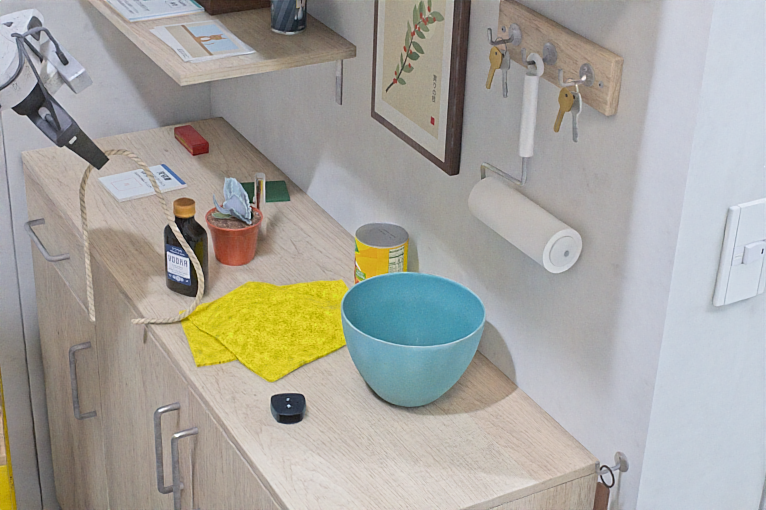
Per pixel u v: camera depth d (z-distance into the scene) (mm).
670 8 1383
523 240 1598
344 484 1608
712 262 1492
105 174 2310
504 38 1630
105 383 2192
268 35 2030
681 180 1423
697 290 1500
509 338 1795
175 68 1902
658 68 1418
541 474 1637
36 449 2734
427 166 1893
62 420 2531
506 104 1685
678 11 1373
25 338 2606
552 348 1708
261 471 1625
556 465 1653
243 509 1711
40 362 2645
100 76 2446
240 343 1834
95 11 2388
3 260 2511
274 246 2110
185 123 2507
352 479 1617
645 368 1546
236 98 2461
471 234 1826
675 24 1381
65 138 1650
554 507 1660
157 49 1964
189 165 2352
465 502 1587
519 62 1613
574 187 1595
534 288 1716
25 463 2730
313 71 2154
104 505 2374
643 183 1480
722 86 1381
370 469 1634
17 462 2720
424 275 1803
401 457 1657
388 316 1816
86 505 2501
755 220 1485
